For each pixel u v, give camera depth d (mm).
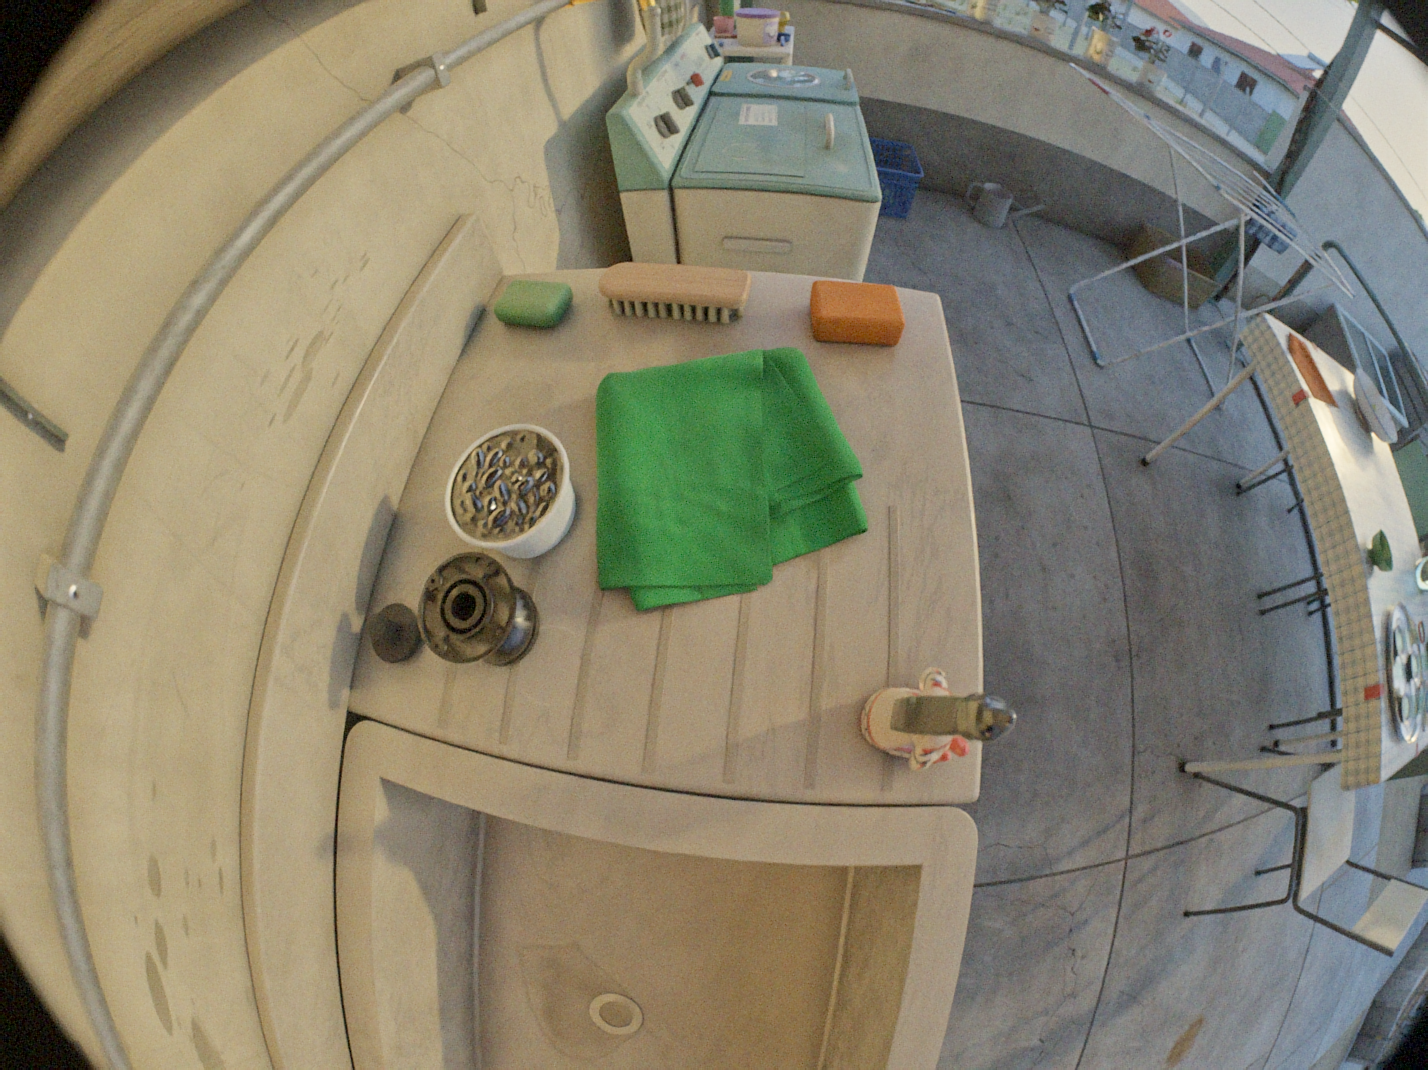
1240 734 1025
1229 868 851
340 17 153
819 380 452
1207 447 1437
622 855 480
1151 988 734
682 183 673
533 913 447
